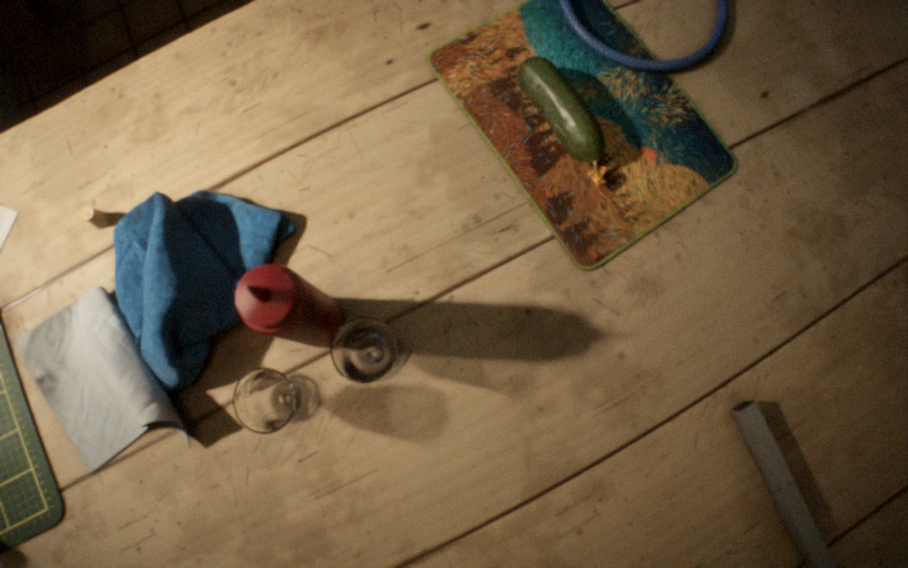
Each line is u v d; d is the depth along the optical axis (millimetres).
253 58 601
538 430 533
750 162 590
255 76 597
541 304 556
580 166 580
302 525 511
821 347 553
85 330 517
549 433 533
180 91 593
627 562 510
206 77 596
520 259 563
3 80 1484
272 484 518
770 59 618
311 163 578
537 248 567
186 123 585
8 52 1370
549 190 574
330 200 571
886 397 544
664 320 555
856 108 610
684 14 625
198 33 607
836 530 517
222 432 525
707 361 548
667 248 569
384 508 517
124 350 502
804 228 578
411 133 586
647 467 528
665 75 604
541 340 549
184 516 509
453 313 552
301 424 529
